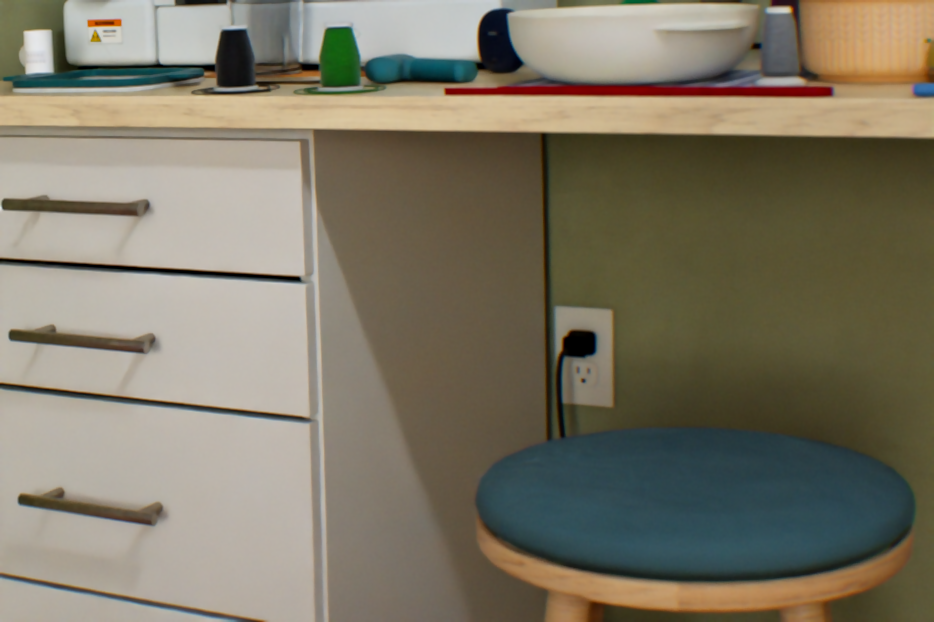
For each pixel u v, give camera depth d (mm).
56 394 1788
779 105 1329
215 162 1649
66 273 1759
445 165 1837
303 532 1640
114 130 1731
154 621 1747
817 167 1919
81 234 1743
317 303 1627
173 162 1675
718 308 2000
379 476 1733
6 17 2029
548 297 2116
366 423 1708
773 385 1973
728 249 1986
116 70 1880
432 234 1815
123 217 1713
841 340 1924
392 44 1827
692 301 2017
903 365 1888
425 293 1805
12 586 1844
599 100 1410
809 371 1948
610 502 1314
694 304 2016
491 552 1369
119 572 1764
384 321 1733
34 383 1797
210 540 1699
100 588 1779
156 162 1685
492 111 1463
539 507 1335
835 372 1931
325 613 1658
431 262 1815
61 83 1753
